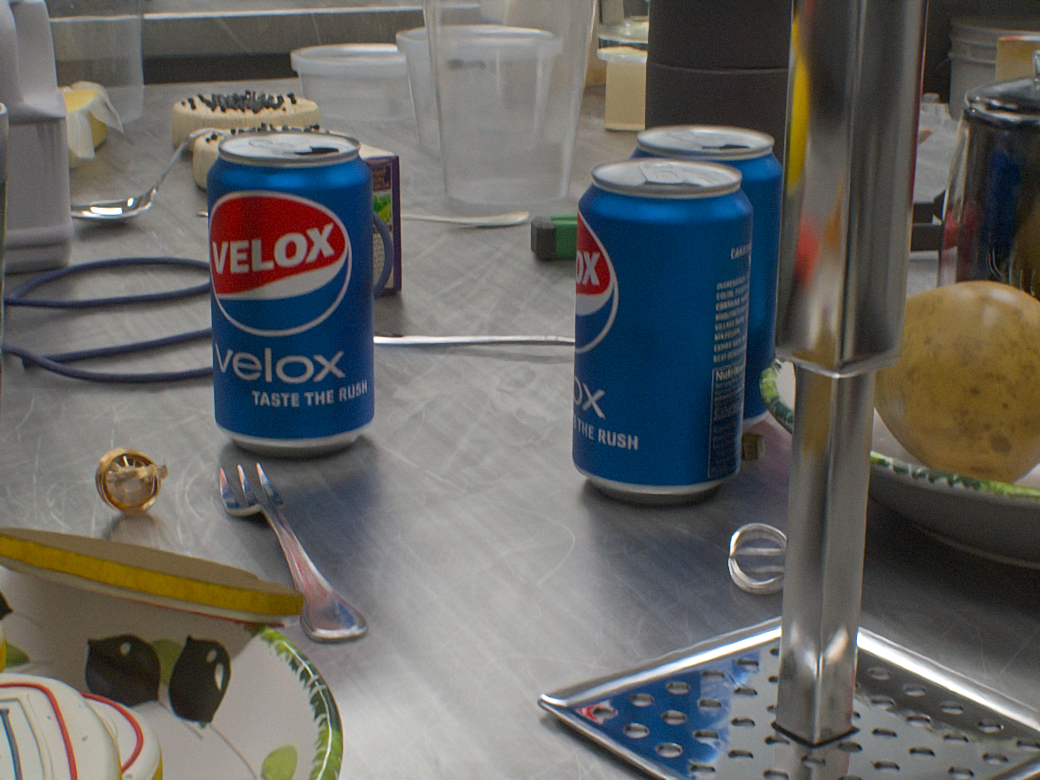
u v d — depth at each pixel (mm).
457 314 986
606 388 719
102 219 1152
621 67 1486
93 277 1046
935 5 4278
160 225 1167
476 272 1069
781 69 982
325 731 457
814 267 510
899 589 660
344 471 763
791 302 519
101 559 503
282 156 738
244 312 755
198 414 827
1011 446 681
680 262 697
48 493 735
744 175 767
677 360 708
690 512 726
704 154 764
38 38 1049
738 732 556
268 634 508
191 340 930
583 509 727
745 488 751
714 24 967
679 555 686
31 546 510
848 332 508
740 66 972
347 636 614
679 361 708
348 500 733
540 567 674
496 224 1175
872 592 657
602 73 1707
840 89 492
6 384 864
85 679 529
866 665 599
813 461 529
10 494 734
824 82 496
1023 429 678
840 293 505
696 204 696
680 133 811
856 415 524
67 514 715
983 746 550
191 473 758
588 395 727
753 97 978
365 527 707
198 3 1915
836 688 548
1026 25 4103
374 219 986
